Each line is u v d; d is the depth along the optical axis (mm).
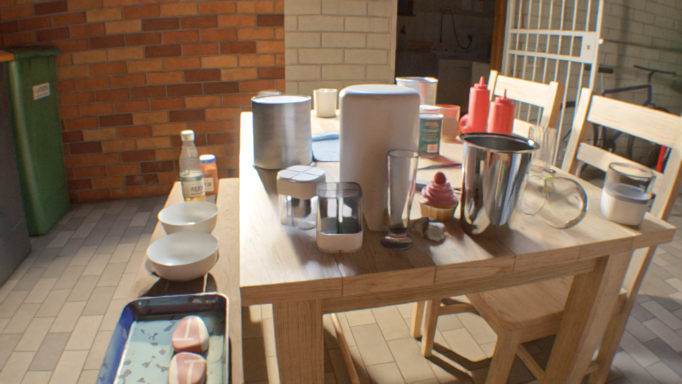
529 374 1234
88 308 1507
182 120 2524
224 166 2697
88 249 1957
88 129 2406
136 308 792
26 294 1551
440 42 5488
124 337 721
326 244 549
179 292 890
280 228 623
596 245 586
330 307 604
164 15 2264
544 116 1258
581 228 630
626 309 926
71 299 1552
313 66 2582
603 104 1027
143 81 2379
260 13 2394
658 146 3521
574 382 817
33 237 2048
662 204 828
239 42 2426
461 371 1265
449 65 5133
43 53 1874
